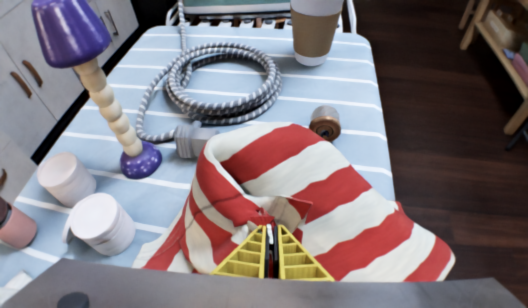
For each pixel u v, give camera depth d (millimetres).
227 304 53
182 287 58
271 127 163
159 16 2164
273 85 317
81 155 283
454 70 1792
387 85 1709
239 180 161
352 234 157
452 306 51
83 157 281
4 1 1049
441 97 1621
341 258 157
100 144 291
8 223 194
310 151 159
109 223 191
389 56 1912
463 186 1226
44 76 1375
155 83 317
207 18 494
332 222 157
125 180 260
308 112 306
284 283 61
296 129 165
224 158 155
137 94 342
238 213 145
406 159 1344
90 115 323
